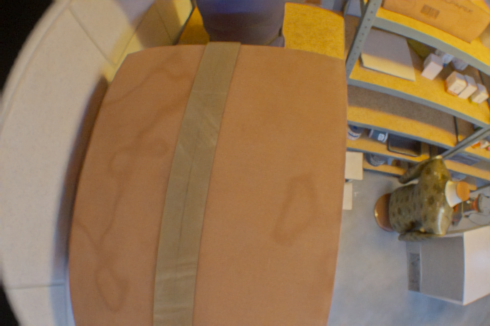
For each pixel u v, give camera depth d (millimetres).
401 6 608
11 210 200
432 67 945
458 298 1276
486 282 1229
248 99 307
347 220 2172
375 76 1016
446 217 1304
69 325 312
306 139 299
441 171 1358
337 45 604
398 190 1963
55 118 275
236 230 277
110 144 297
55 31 208
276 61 319
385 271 2084
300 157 295
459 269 1315
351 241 2138
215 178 288
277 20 452
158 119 302
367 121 1381
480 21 507
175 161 291
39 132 245
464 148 1336
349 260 2106
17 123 194
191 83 312
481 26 525
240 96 308
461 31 600
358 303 2031
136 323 254
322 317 258
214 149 294
